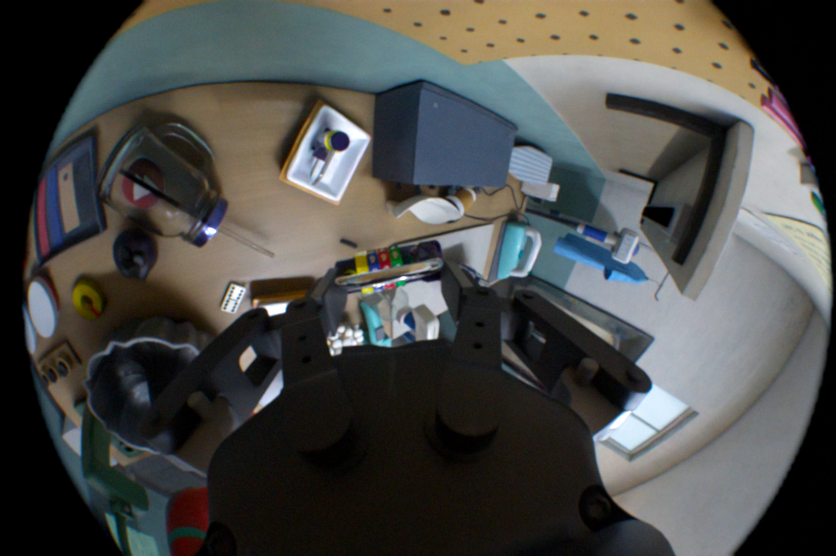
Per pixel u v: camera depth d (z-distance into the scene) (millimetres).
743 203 179
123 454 143
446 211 422
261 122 209
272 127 222
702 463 613
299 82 214
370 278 84
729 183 76
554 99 212
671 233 176
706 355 724
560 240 953
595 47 72
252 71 149
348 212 370
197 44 63
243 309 304
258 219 269
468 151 340
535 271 1484
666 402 999
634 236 608
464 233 631
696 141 131
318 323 58
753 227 235
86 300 99
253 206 256
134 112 82
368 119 307
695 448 745
